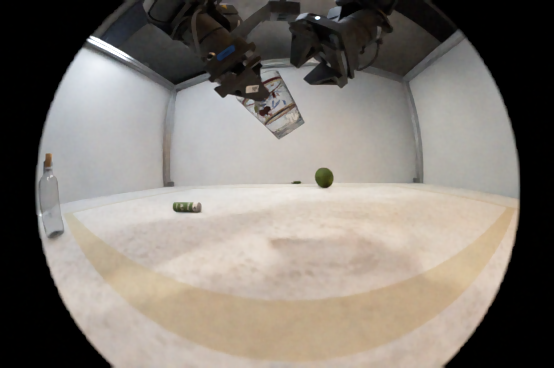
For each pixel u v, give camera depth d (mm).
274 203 263
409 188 426
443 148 470
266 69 763
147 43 463
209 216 179
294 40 121
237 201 289
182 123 857
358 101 730
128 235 90
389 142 736
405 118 697
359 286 52
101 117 300
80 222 73
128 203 243
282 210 211
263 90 154
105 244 61
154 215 167
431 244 65
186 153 875
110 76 248
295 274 69
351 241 100
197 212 198
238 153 840
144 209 198
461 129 295
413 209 160
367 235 106
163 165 863
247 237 118
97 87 197
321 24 92
